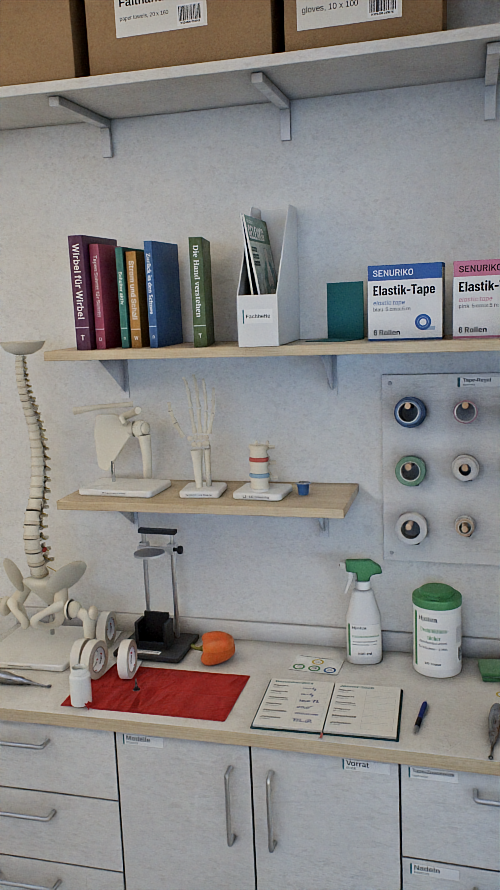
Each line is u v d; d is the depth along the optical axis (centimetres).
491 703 178.5
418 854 166.3
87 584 228.0
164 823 181.3
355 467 201.5
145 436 200.6
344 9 156.7
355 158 188.4
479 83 178.8
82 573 217.2
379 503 201.5
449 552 197.1
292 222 189.0
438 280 169.7
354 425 199.6
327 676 193.8
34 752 187.3
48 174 209.1
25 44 174.2
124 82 169.2
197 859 180.7
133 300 188.7
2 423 225.9
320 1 157.6
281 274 177.4
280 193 194.3
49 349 218.0
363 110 186.1
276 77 169.4
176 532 210.6
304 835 172.5
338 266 193.8
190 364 208.1
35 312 217.1
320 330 197.7
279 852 174.8
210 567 217.0
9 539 232.1
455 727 169.4
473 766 158.4
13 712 185.2
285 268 181.5
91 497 198.9
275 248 196.2
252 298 174.7
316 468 204.2
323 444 202.6
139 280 188.6
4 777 190.8
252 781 175.2
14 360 221.4
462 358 190.0
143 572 222.6
